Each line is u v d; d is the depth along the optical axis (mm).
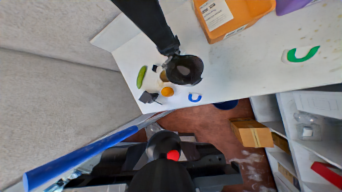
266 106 895
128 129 182
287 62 249
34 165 282
